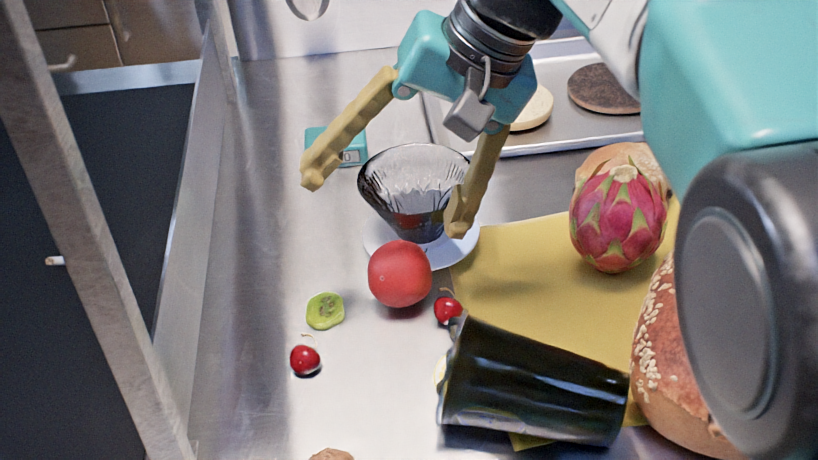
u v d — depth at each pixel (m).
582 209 0.796
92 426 0.740
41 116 0.467
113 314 0.565
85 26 2.495
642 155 0.891
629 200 0.774
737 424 0.282
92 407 0.755
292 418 0.739
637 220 0.774
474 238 0.870
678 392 0.660
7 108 0.462
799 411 0.241
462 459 0.699
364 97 0.668
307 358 0.759
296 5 1.125
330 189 0.981
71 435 0.734
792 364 0.239
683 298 0.307
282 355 0.794
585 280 0.847
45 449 0.724
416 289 0.790
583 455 0.696
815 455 0.249
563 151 1.013
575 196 0.809
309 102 1.124
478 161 0.714
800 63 0.306
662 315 0.704
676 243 0.313
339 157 0.704
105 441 0.727
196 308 0.820
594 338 0.789
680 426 0.670
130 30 2.514
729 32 0.319
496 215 0.930
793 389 0.241
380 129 1.068
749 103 0.294
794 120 0.287
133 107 1.131
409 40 0.640
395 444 0.713
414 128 1.066
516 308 0.822
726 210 0.268
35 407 0.759
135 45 2.546
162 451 0.661
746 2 0.329
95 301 0.556
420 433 0.720
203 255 0.879
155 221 0.948
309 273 0.876
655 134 0.357
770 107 0.292
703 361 0.296
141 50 2.558
